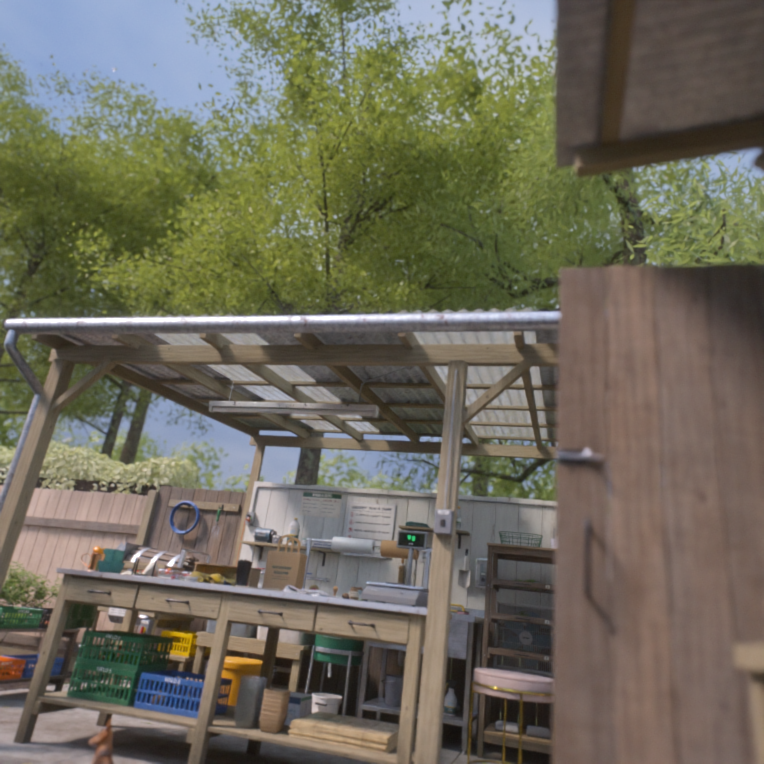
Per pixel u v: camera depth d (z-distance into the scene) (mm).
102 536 6537
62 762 3071
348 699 5293
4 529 3468
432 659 2658
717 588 1371
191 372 4294
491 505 5498
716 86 1564
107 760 2562
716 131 1609
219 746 3725
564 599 1429
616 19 1346
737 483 1440
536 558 5095
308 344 3376
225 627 3269
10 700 4404
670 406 1537
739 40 1439
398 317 3017
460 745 4649
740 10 1379
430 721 2574
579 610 1414
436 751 2530
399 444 5950
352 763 3695
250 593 3269
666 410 1535
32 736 3499
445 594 2741
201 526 6243
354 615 3117
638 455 1510
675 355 1581
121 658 3542
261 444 6335
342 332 3129
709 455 1475
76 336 3986
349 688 5323
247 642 5018
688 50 1460
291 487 6055
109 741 2663
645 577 1410
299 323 3155
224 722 3262
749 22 1390
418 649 2987
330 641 4837
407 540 3587
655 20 1392
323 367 4157
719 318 1591
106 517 6610
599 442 1542
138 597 3453
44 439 3683
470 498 5568
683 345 1586
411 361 3259
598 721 1329
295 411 4049
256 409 4129
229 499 6276
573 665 1377
